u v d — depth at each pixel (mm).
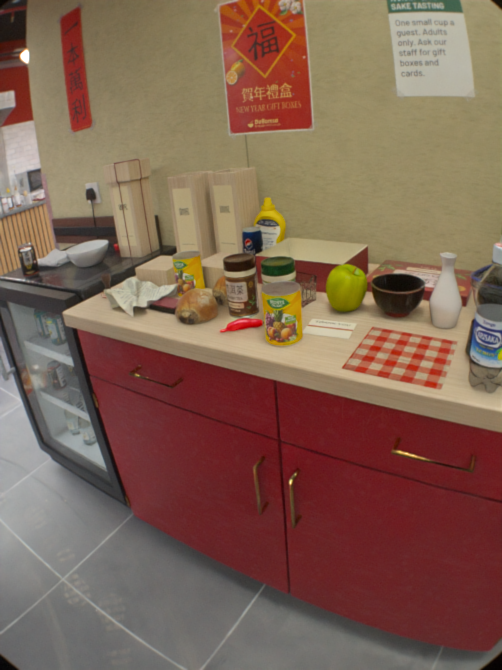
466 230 1061
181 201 1299
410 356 762
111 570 1373
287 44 1105
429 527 781
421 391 665
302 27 1059
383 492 812
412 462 747
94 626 1160
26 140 5671
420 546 813
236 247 1291
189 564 1390
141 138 1535
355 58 1030
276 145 1266
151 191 1611
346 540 925
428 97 974
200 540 1289
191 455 1115
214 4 1160
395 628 967
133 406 1177
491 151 942
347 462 835
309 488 921
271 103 1211
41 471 1864
